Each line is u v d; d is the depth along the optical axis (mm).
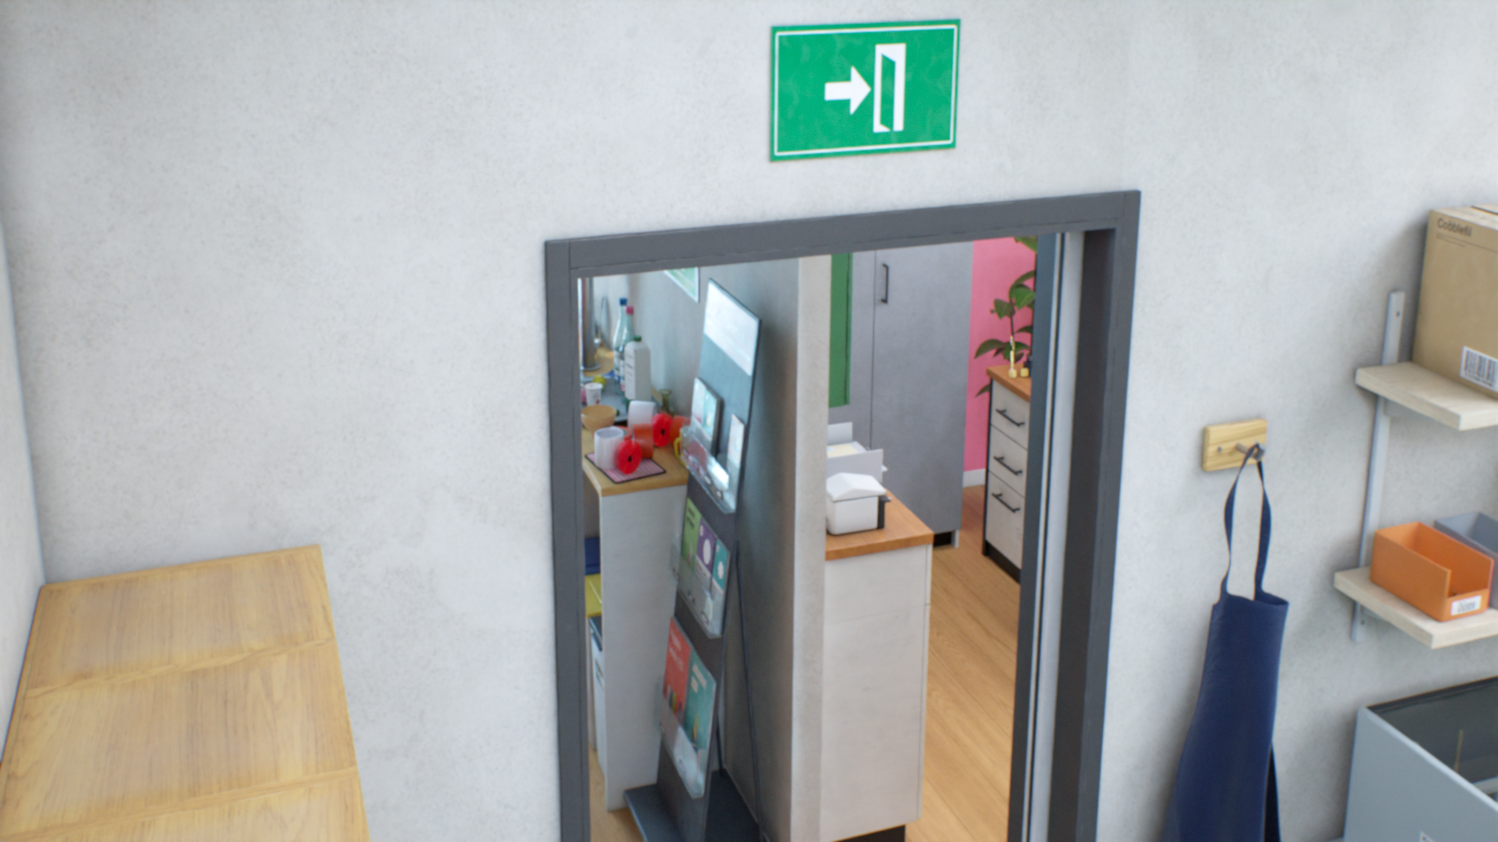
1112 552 2376
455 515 1983
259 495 1884
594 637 5027
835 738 4590
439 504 1972
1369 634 2638
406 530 1964
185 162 1762
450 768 2065
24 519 1692
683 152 1980
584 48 1900
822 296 4113
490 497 1995
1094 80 2178
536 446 2001
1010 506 6529
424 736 2041
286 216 1817
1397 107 2389
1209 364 2374
